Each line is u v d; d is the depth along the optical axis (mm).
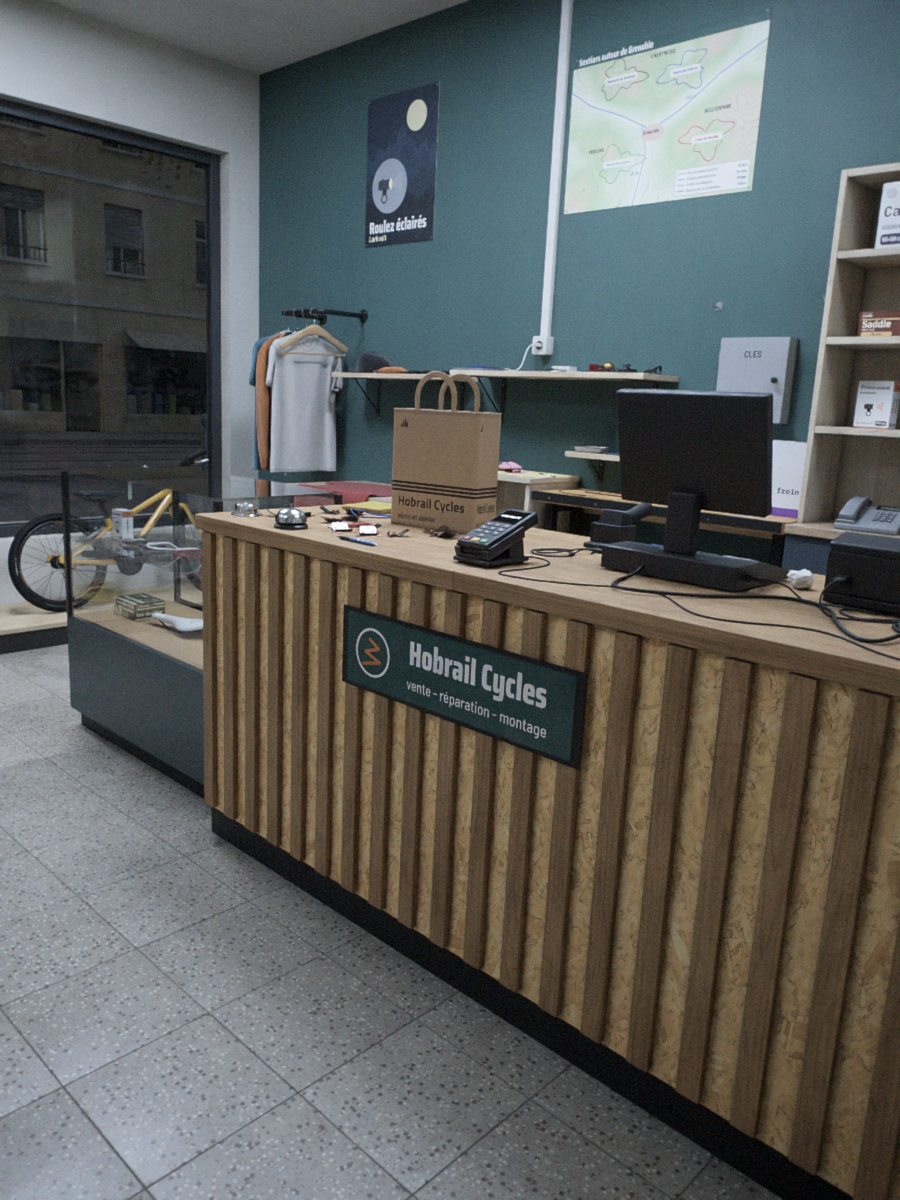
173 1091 1646
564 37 3725
